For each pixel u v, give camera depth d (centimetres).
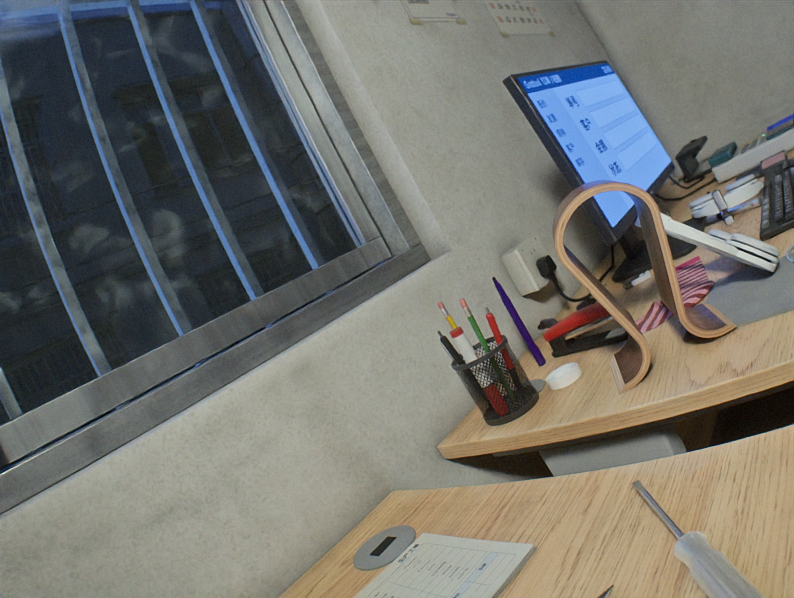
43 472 36.9
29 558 28.7
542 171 127.6
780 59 180.6
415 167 94.0
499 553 38.4
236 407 52.8
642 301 85.8
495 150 115.9
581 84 109.2
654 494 37.2
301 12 96.0
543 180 126.1
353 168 93.7
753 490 31.0
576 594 30.0
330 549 51.8
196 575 39.6
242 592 41.9
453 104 111.5
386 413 67.3
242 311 68.2
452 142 105.4
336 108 92.8
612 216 88.4
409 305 79.2
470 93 118.5
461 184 101.8
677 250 98.1
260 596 43.0
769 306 56.3
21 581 26.9
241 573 43.1
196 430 48.0
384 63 100.0
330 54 94.8
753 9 181.0
